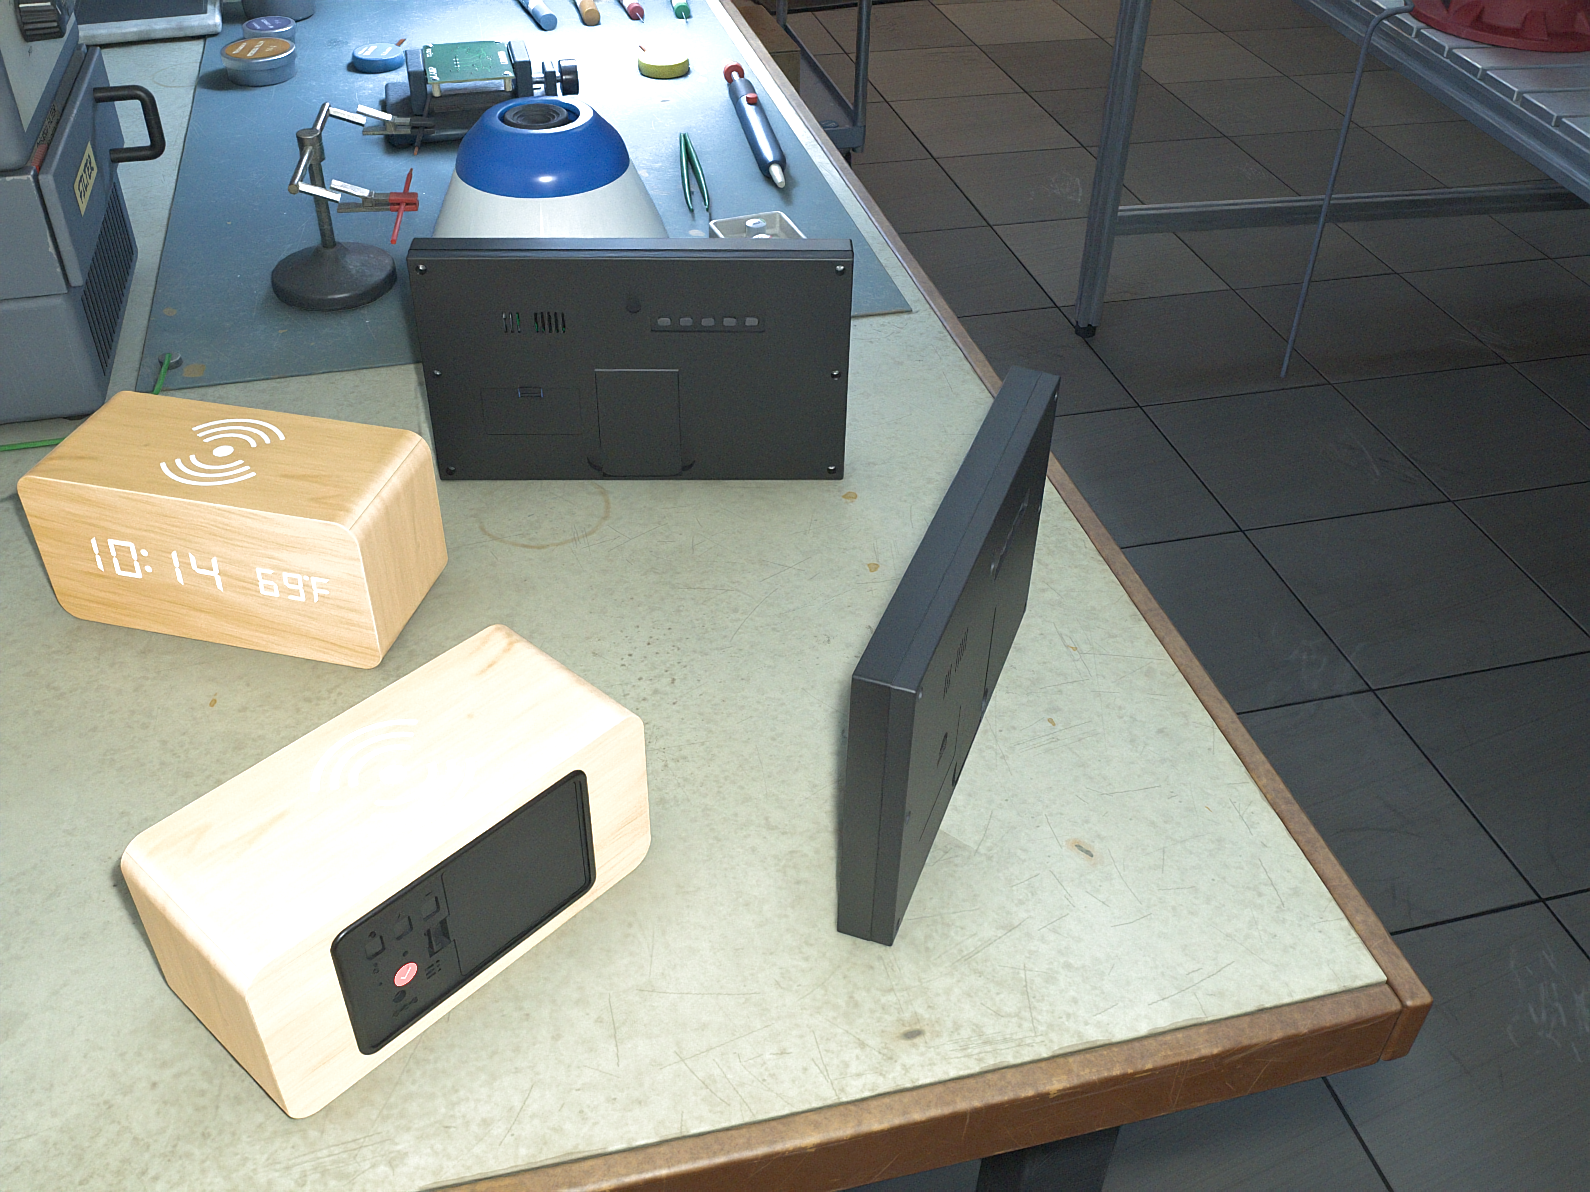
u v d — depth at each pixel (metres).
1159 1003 0.481
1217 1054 0.468
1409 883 1.538
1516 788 1.650
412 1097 0.448
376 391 0.773
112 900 0.504
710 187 0.984
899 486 0.714
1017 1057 0.464
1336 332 2.493
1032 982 0.487
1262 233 2.799
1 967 0.481
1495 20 1.406
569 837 0.480
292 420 0.611
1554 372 2.405
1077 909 0.512
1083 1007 0.479
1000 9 3.865
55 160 0.675
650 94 1.120
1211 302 2.567
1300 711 1.744
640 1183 0.430
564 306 0.652
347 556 0.564
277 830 0.434
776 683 0.600
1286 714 1.740
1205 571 1.956
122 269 0.822
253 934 0.404
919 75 3.446
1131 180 2.983
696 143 1.045
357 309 0.840
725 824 0.539
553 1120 0.443
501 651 0.499
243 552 0.575
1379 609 1.901
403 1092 0.449
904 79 3.422
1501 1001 1.421
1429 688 1.782
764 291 0.651
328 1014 0.426
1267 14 3.897
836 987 0.484
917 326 0.841
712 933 0.500
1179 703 0.596
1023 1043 0.468
